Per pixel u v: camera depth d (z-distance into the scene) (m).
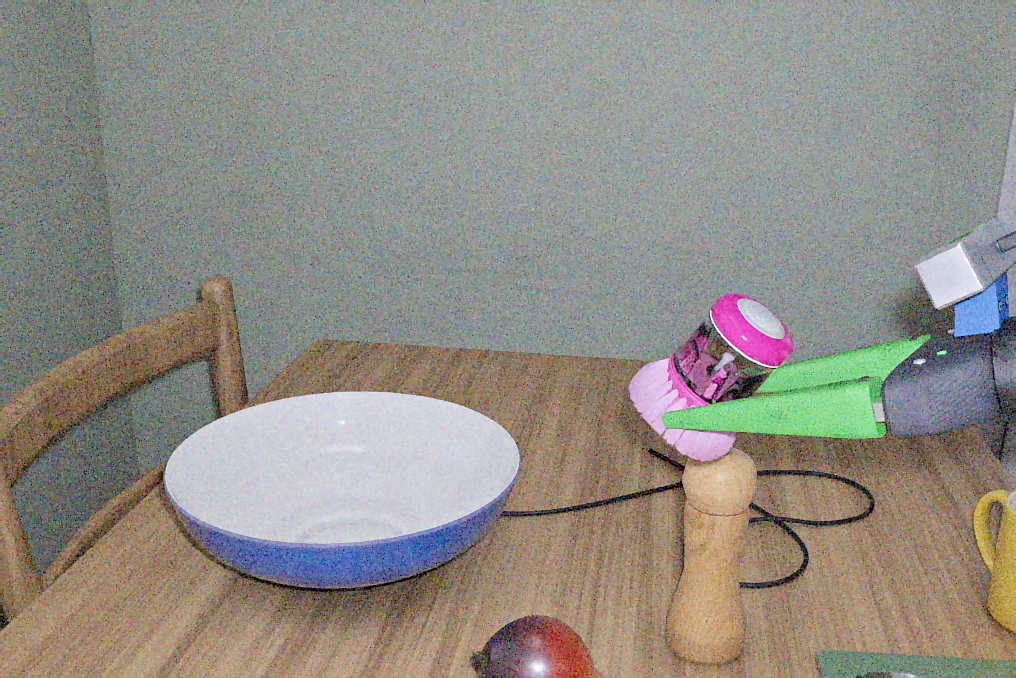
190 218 1.648
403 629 0.751
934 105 1.414
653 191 1.516
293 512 0.879
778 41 1.420
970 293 0.452
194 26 1.545
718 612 0.704
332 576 0.701
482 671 0.639
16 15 1.386
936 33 1.383
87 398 1.000
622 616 0.771
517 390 1.224
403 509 0.890
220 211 1.636
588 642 0.739
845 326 1.534
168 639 0.732
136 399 1.774
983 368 0.468
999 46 1.375
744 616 0.727
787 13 1.406
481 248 1.586
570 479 0.996
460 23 1.482
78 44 1.541
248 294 1.675
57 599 0.777
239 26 1.534
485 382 1.248
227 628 0.747
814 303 1.531
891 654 0.720
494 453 0.875
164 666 0.701
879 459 1.050
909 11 1.380
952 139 1.424
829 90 1.430
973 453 1.067
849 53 1.410
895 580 0.824
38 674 0.688
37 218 1.471
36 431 0.903
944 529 0.908
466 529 0.731
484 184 1.553
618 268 1.562
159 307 1.709
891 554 0.864
